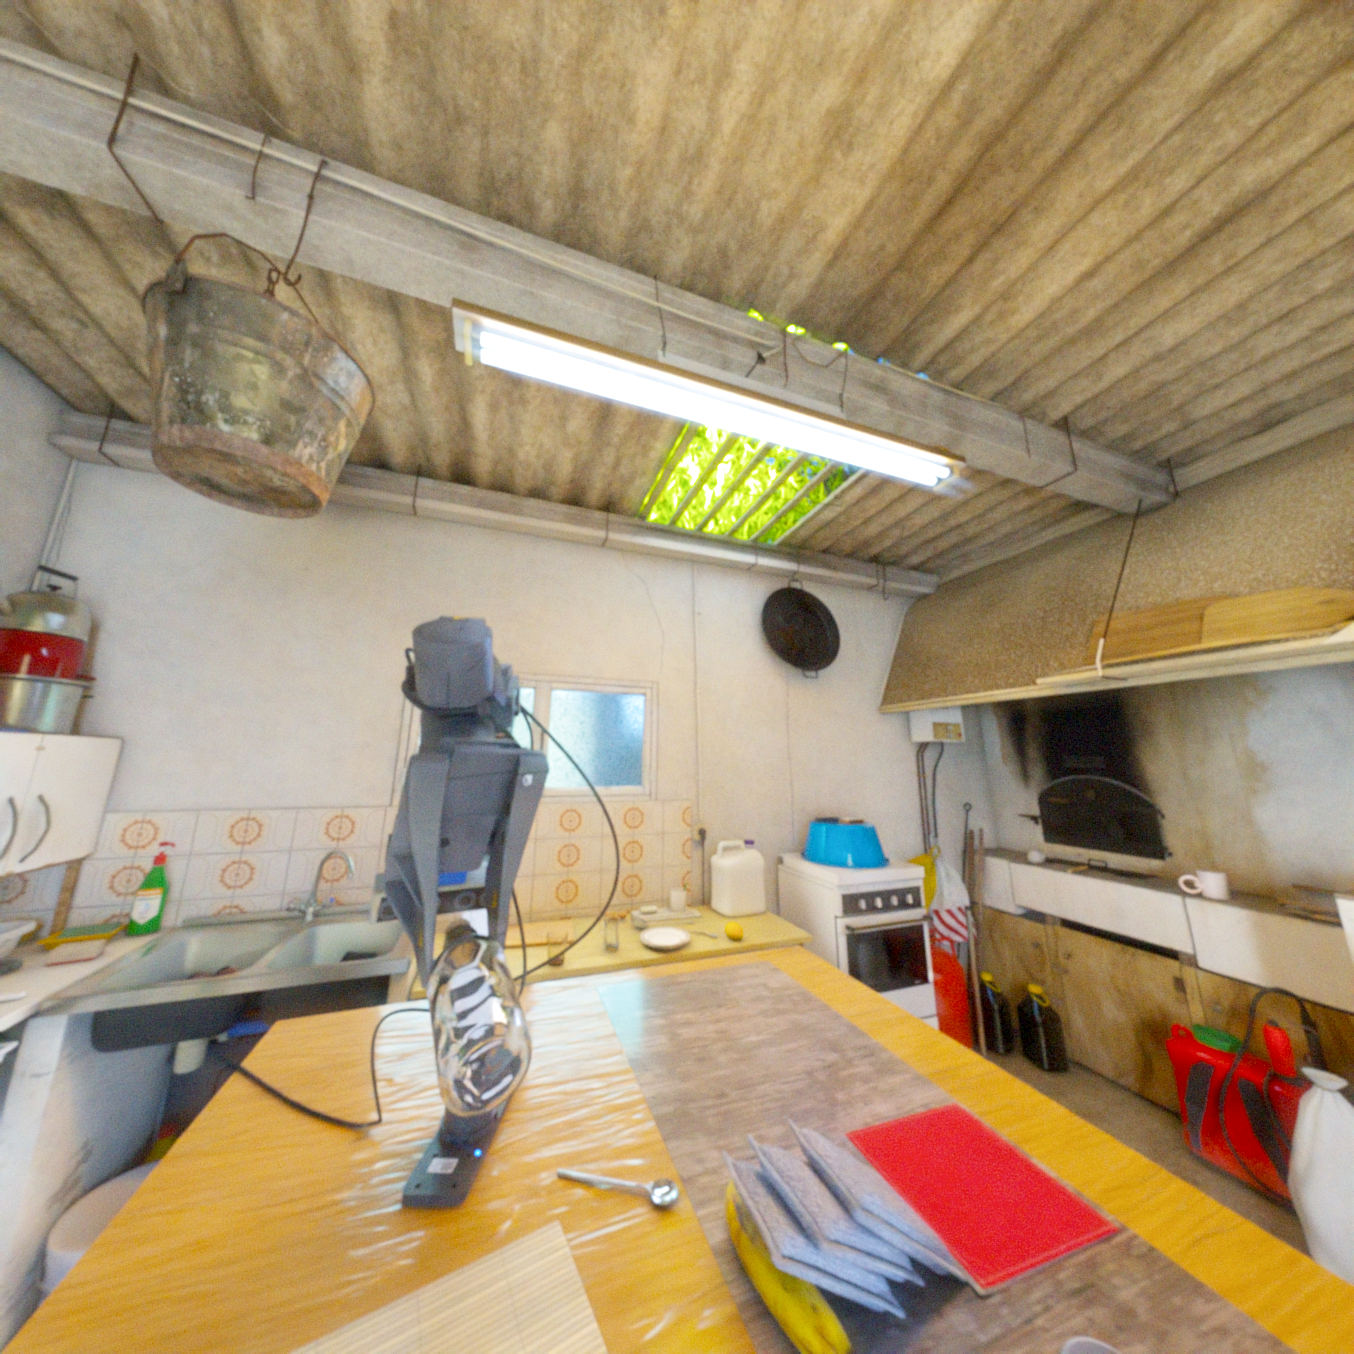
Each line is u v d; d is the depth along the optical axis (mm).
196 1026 1250
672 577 2616
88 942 1395
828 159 1084
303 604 1979
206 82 942
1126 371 1601
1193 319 1432
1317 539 1483
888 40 906
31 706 1452
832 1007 903
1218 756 2150
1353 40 877
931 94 949
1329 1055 1612
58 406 1734
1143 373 1655
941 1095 666
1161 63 938
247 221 1000
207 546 1904
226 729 1809
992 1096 666
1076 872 2383
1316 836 1878
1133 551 1987
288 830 1804
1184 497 1999
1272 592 1483
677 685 2497
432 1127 600
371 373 1597
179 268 720
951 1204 499
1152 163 1092
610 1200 503
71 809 1507
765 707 2654
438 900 340
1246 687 2089
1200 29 895
